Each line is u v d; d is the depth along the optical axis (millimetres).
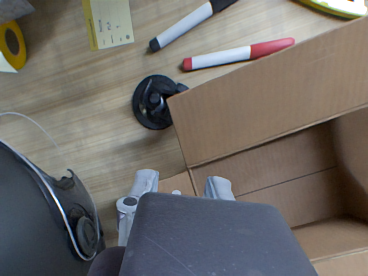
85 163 389
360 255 272
